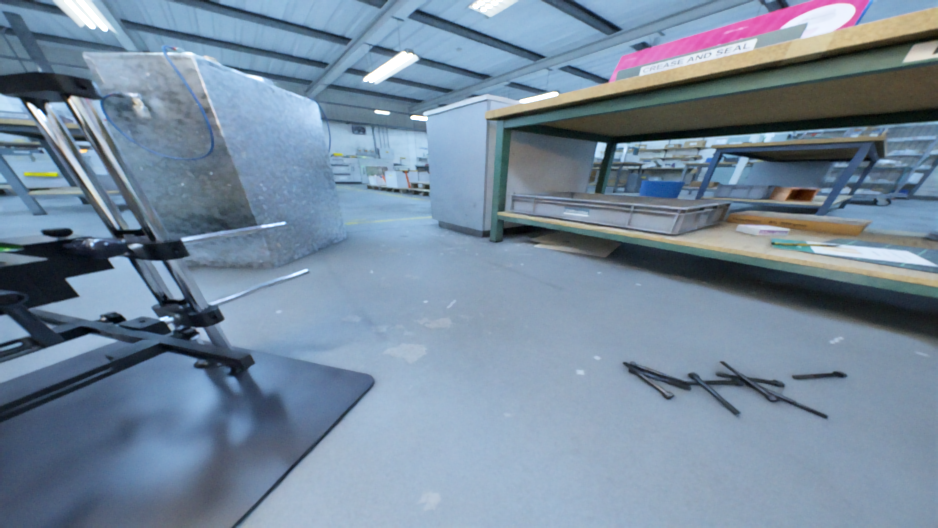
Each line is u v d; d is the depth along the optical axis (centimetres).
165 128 69.1
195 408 35.3
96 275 80.0
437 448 31.3
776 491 27.5
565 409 36.8
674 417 35.8
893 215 256.2
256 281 77.7
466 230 144.3
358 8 385.7
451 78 660.8
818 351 50.2
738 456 30.9
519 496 26.7
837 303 70.0
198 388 38.5
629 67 75.0
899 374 44.6
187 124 68.4
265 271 85.5
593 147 152.9
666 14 390.7
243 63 590.5
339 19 414.3
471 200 132.0
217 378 40.5
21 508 24.7
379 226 160.8
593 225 90.7
